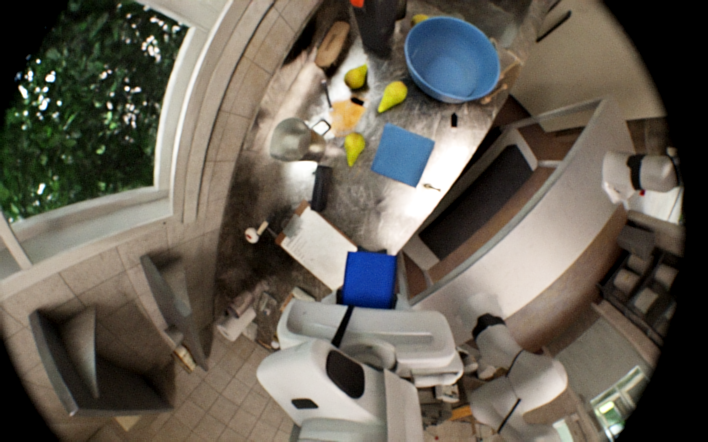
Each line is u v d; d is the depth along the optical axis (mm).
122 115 125
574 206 251
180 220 375
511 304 422
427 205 448
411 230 486
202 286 684
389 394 68
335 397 62
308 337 135
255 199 611
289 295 663
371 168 459
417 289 1493
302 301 198
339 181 500
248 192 611
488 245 425
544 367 140
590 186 203
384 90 375
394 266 218
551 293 1010
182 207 362
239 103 349
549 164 569
